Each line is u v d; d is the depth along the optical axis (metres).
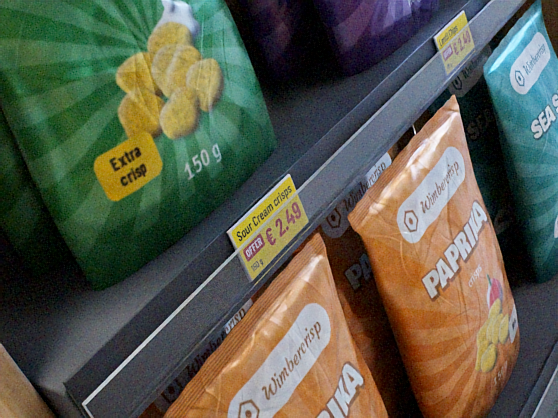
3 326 0.430
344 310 0.669
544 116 0.792
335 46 0.575
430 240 0.620
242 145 0.473
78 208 0.399
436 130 0.653
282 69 0.622
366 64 0.580
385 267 0.591
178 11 0.419
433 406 0.659
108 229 0.409
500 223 0.888
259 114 0.488
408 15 0.599
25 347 0.398
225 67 0.448
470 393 0.671
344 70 0.583
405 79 0.553
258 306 0.501
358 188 0.680
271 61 0.619
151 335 0.382
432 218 0.624
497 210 0.873
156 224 0.425
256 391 0.482
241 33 0.827
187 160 0.432
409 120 0.546
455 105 0.677
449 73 0.597
